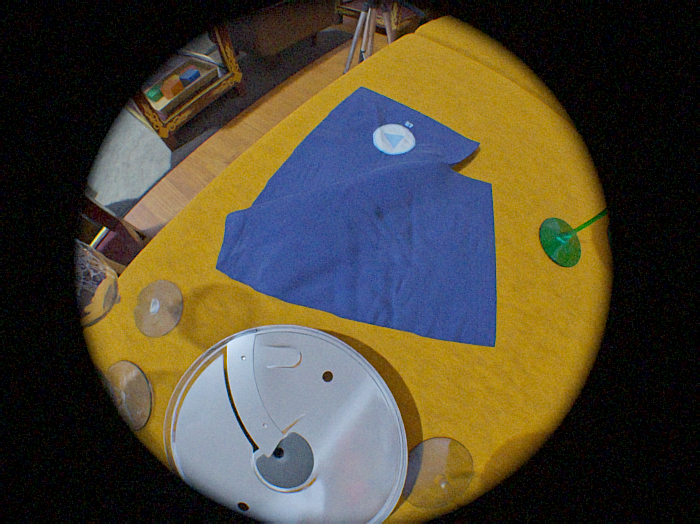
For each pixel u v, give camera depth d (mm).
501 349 238
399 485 172
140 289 254
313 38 1059
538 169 315
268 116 932
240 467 178
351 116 335
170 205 797
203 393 198
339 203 265
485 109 352
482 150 322
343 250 257
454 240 274
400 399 222
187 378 198
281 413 188
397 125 330
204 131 899
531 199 297
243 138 894
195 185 823
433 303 250
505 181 305
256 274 253
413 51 405
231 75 855
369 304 249
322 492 171
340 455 180
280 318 245
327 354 206
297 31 874
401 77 373
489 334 240
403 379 228
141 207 795
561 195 302
